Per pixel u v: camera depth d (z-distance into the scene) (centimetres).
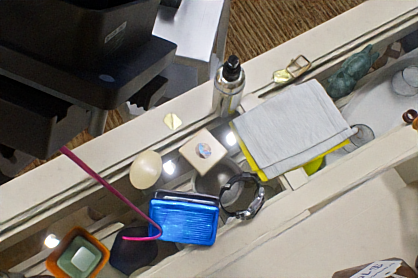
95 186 67.9
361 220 33.2
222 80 58.1
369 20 76.2
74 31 11.0
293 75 71.7
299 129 67.9
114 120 150.7
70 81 11.3
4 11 11.2
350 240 32.7
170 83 120.6
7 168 16.2
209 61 82.1
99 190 68.6
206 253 62.5
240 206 126.6
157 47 16.0
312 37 74.8
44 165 66.3
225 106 64.3
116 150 67.3
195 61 82.0
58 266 81.0
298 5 168.1
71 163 66.5
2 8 11.2
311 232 32.9
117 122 150.4
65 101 13.2
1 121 12.4
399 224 33.2
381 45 81.7
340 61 76.2
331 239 32.7
